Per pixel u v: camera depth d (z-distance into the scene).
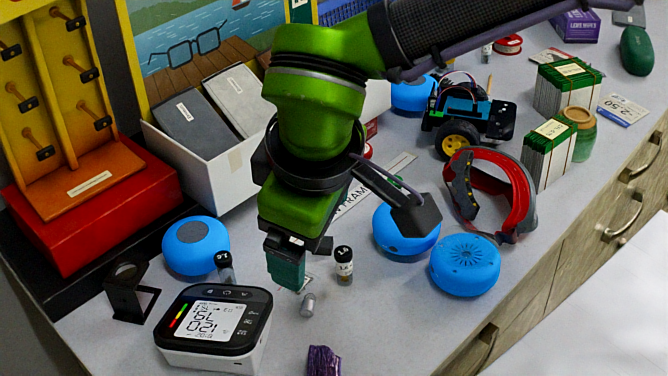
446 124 0.916
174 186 0.815
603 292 0.720
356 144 0.445
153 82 0.829
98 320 0.737
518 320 0.932
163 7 0.788
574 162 0.933
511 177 0.802
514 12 0.325
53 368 1.078
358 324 0.721
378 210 0.797
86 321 0.736
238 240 0.837
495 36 0.330
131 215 0.779
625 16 1.328
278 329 0.720
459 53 0.339
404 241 0.760
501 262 0.783
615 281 0.731
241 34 0.906
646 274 0.736
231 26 0.886
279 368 0.678
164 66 0.831
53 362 1.073
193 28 0.838
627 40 1.163
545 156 0.836
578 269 1.103
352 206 0.876
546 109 1.015
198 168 0.782
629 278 0.733
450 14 0.332
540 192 0.880
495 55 1.204
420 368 0.669
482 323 0.718
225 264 0.736
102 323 0.733
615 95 1.073
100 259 0.762
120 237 0.779
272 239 0.476
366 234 0.835
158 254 0.821
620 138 0.977
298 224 0.450
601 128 1.000
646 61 1.106
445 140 0.927
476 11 0.328
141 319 0.730
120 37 0.915
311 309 0.723
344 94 0.359
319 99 0.353
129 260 0.735
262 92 0.373
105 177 0.789
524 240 0.811
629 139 0.974
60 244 0.711
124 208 0.765
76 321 0.736
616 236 1.132
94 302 0.760
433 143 0.985
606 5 0.306
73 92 0.777
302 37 0.355
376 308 0.738
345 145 0.426
